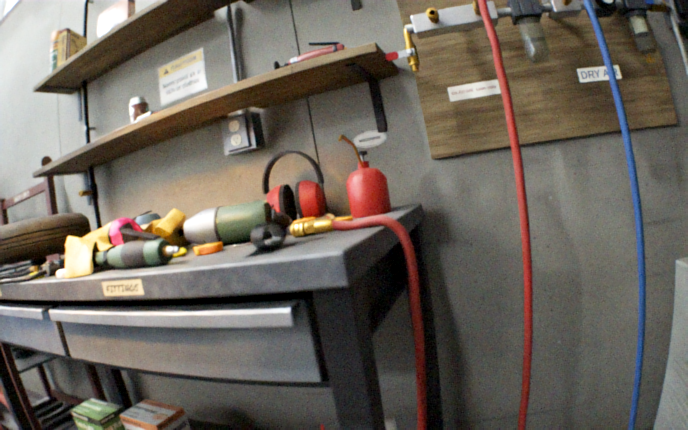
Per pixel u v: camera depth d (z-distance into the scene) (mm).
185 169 1298
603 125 851
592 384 934
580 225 921
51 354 787
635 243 866
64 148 1530
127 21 1064
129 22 1062
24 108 1653
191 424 1329
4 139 1762
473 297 1039
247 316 511
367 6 1041
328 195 1143
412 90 1032
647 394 864
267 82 914
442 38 968
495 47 634
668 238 823
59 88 1357
